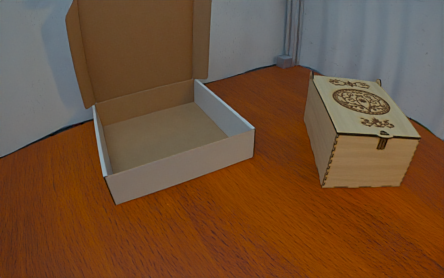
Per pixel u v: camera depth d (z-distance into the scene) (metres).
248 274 0.288
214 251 0.318
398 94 0.600
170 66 0.569
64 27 0.462
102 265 0.290
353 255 0.293
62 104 0.549
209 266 0.299
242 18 0.720
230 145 0.432
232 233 0.341
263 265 0.298
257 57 0.836
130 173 0.365
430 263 0.249
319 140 0.437
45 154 0.486
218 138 0.523
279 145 0.502
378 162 0.363
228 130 0.520
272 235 0.335
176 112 0.613
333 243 0.315
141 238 0.333
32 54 0.443
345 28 0.681
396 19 0.519
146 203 0.386
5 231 0.305
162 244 0.326
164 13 0.479
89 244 0.316
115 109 0.564
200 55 0.561
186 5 0.489
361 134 0.340
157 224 0.354
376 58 0.633
